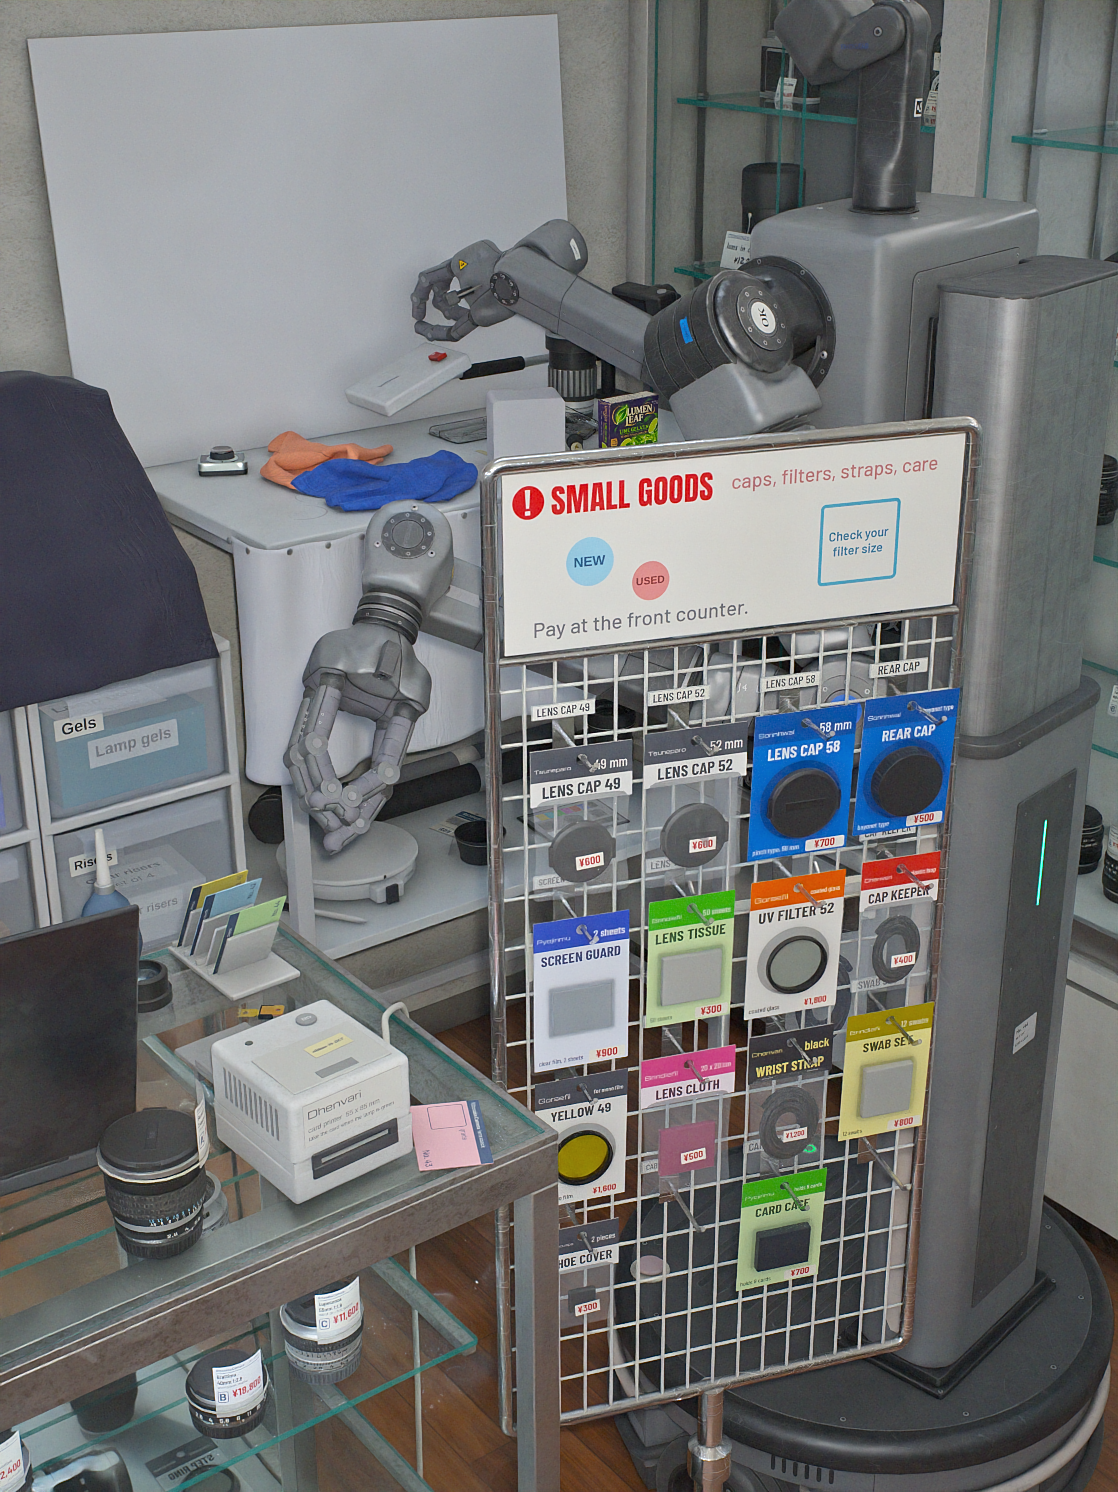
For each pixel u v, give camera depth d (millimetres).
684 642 1566
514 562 1498
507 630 1517
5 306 2556
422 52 2791
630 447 1492
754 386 1777
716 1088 1690
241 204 2682
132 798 2488
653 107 3012
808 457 1541
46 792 2405
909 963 1706
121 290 2610
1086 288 1844
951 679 1657
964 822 1959
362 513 2491
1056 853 2076
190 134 2616
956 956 2017
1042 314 1794
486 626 1509
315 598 2421
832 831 1642
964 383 1829
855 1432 2154
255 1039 1479
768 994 1683
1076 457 1917
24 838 2405
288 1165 1425
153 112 2580
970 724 1938
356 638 1771
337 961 3221
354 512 2495
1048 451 1871
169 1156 1353
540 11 2894
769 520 1551
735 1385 1875
